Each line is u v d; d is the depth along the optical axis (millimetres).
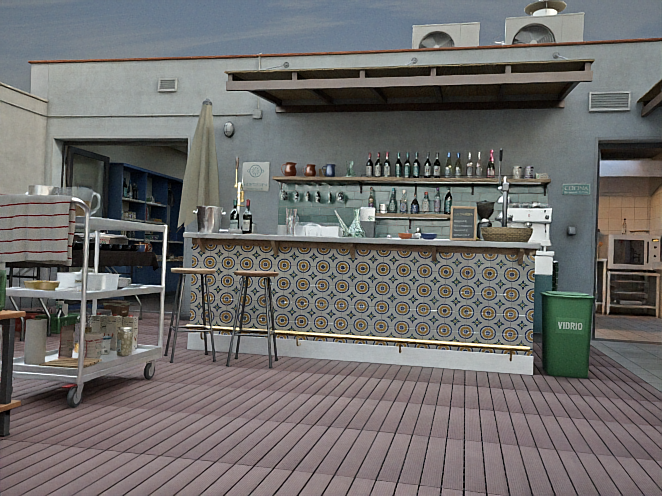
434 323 4476
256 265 4778
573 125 6566
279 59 7285
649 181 10512
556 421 3075
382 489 2081
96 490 1992
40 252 2934
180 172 11586
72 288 3164
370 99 7039
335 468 2266
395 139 6967
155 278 9948
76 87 7852
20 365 3046
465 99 6812
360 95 6883
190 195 6957
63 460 2267
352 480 2154
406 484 2135
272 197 7263
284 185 7222
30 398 3158
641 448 2685
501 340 4374
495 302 4388
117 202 9125
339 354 4614
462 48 6805
